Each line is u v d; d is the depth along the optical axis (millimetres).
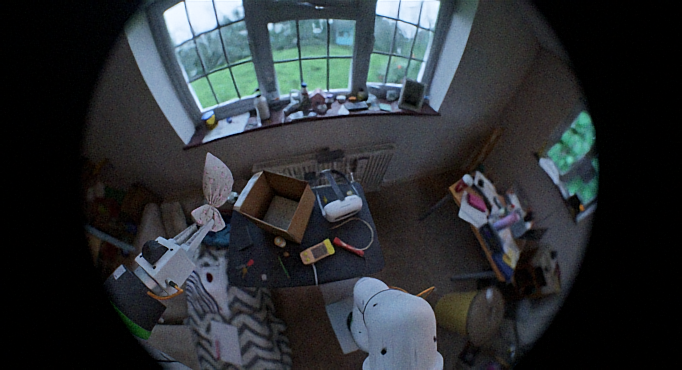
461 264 1119
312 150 1012
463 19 420
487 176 1210
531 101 674
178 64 417
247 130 715
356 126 931
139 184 607
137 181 624
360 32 598
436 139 1236
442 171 1860
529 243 798
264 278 520
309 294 1017
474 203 842
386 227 1417
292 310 915
